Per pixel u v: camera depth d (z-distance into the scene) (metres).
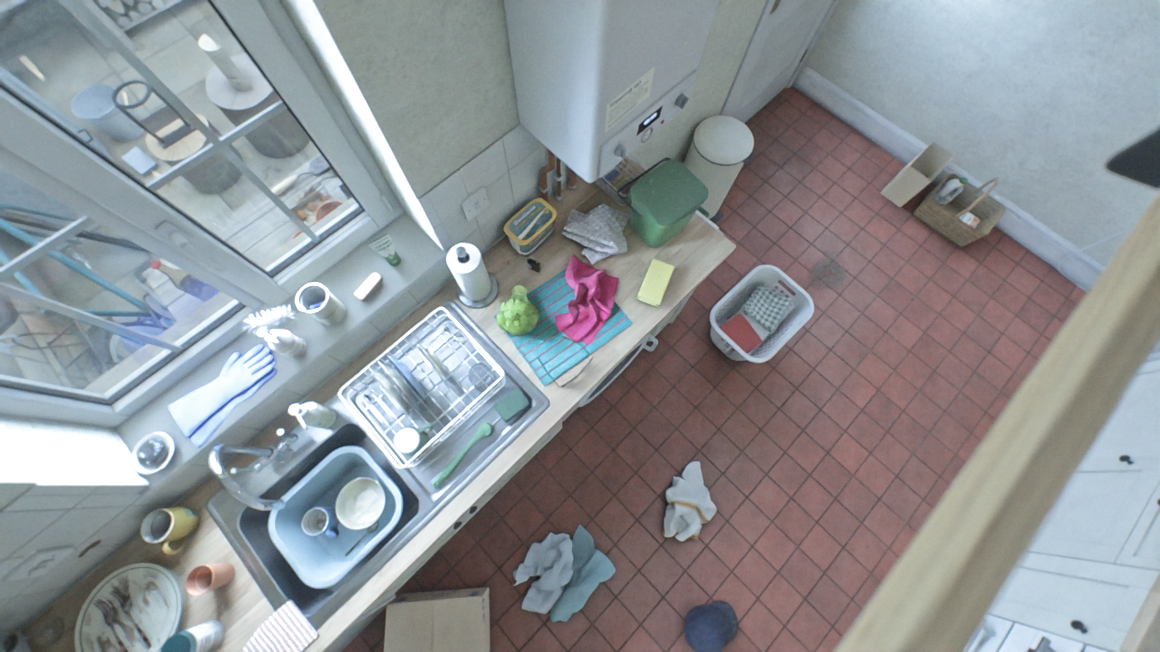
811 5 2.360
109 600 1.270
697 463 2.296
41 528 1.059
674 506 2.175
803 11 2.337
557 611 2.012
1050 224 2.565
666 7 0.890
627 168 1.764
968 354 2.500
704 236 1.689
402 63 0.900
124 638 1.243
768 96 2.958
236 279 1.192
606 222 1.652
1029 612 1.606
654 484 2.264
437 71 0.973
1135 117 2.047
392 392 1.291
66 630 1.263
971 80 2.390
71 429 1.151
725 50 1.965
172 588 1.271
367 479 1.508
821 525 2.209
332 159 1.147
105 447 1.198
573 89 0.978
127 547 1.332
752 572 2.140
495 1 0.955
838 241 2.722
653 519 2.211
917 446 2.336
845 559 2.162
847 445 2.335
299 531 1.462
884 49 2.586
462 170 1.249
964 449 2.334
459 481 1.398
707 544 2.181
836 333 2.532
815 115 3.032
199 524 1.354
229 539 1.338
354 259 1.456
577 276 1.622
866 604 2.101
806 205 2.803
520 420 1.461
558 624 2.064
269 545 1.402
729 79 2.239
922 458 2.317
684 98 1.199
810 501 2.245
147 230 0.947
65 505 1.063
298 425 1.447
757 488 2.262
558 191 1.691
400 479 1.566
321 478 1.473
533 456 2.302
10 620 1.206
